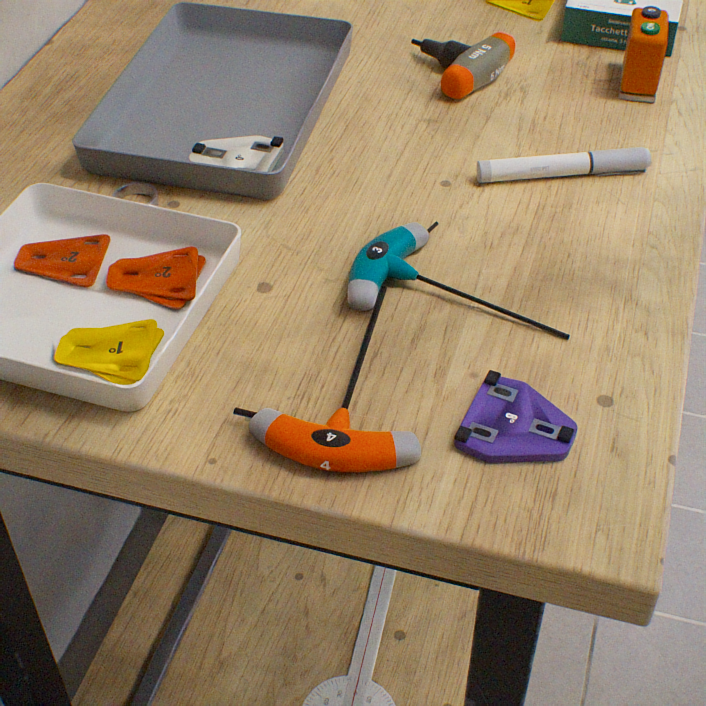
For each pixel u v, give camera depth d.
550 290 0.773
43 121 0.926
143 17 1.053
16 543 1.189
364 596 1.359
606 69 0.984
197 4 1.010
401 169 0.876
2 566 0.948
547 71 0.982
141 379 0.670
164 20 0.991
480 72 0.943
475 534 0.625
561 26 1.039
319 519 0.642
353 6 1.068
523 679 0.787
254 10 1.001
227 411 0.692
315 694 1.261
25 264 0.784
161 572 1.384
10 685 1.060
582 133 0.912
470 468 0.659
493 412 0.681
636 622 0.621
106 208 0.807
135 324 0.739
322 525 0.646
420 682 1.276
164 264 0.780
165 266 0.778
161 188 0.859
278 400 0.699
